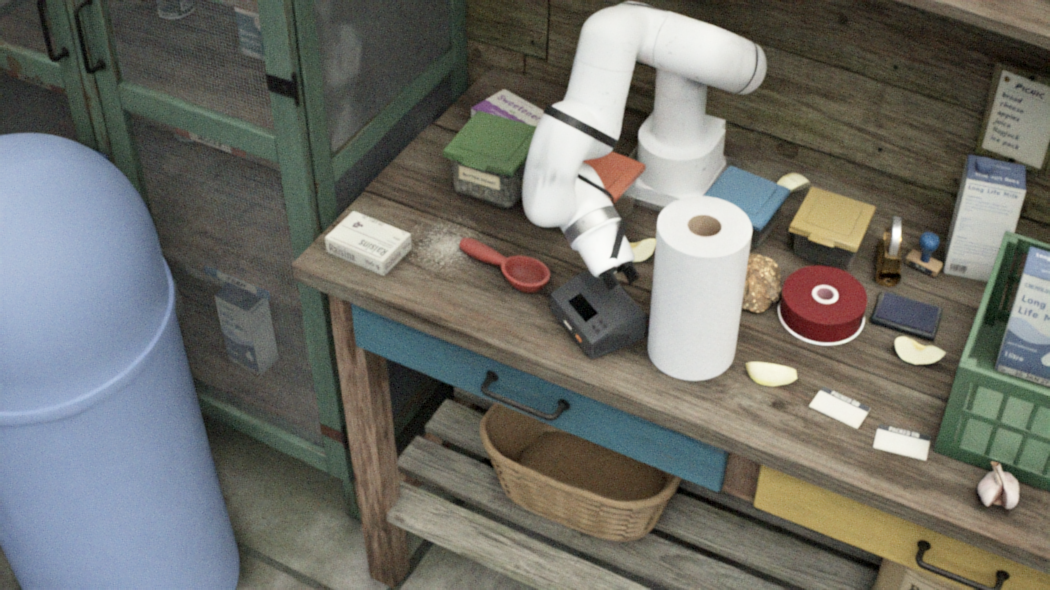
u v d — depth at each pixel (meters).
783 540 2.466
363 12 2.144
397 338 2.122
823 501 1.864
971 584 1.760
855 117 2.193
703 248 1.764
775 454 1.816
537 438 2.644
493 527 2.501
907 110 2.134
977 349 1.939
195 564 2.478
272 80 2.043
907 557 1.848
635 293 2.041
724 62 1.823
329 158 2.192
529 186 1.833
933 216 2.166
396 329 2.109
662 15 1.830
